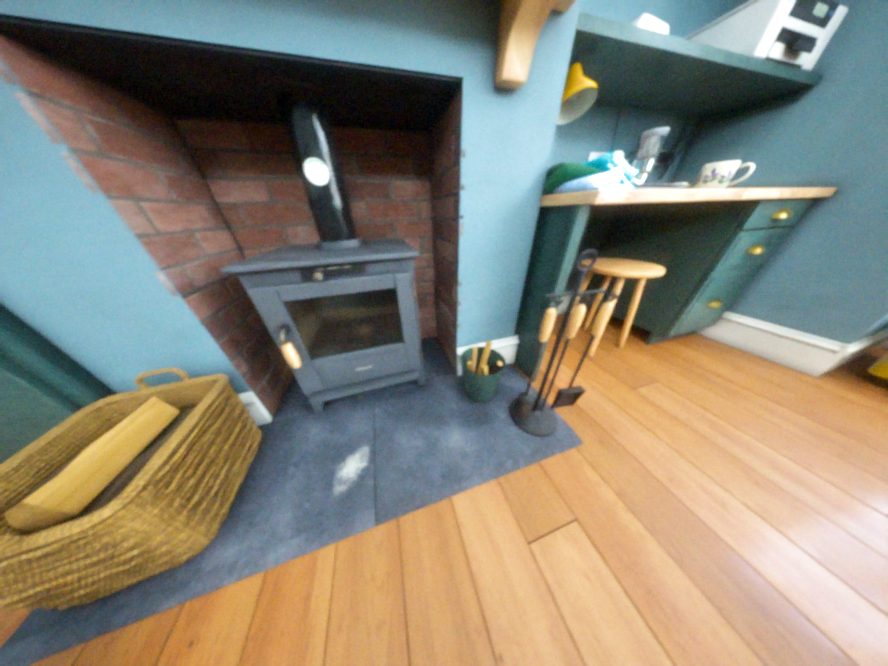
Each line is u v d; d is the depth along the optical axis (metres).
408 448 0.666
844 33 0.743
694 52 0.613
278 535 0.493
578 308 0.485
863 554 0.447
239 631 0.387
